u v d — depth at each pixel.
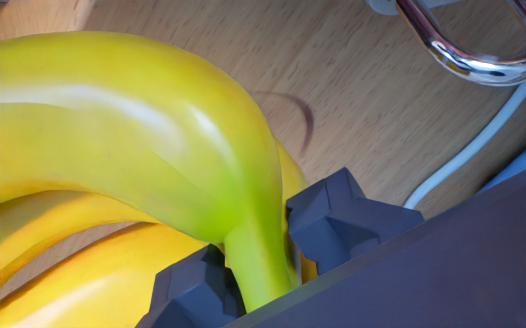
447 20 0.291
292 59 0.286
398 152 0.386
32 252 0.204
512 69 0.167
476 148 0.396
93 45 0.136
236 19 0.254
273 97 0.306
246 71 0.284
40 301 0.219
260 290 0.138
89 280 0.211
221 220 0.136
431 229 0.096
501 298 0.079
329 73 0.303
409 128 0.367
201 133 0.129
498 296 0.080
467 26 0.298
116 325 0.214
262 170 0.132
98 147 0.139
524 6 0.174
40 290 0.221
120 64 0.133
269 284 0.137
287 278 0.140
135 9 0.232
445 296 0.085
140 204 0.144
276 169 0.136
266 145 0.134
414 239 0.097
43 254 0.357
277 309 0.105
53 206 0.189
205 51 0.265
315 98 0.317
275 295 0.137
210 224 0.137
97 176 0.144
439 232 0.094
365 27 0.280
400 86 0.328
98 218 0.188
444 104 0.355
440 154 0.404
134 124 0.132
